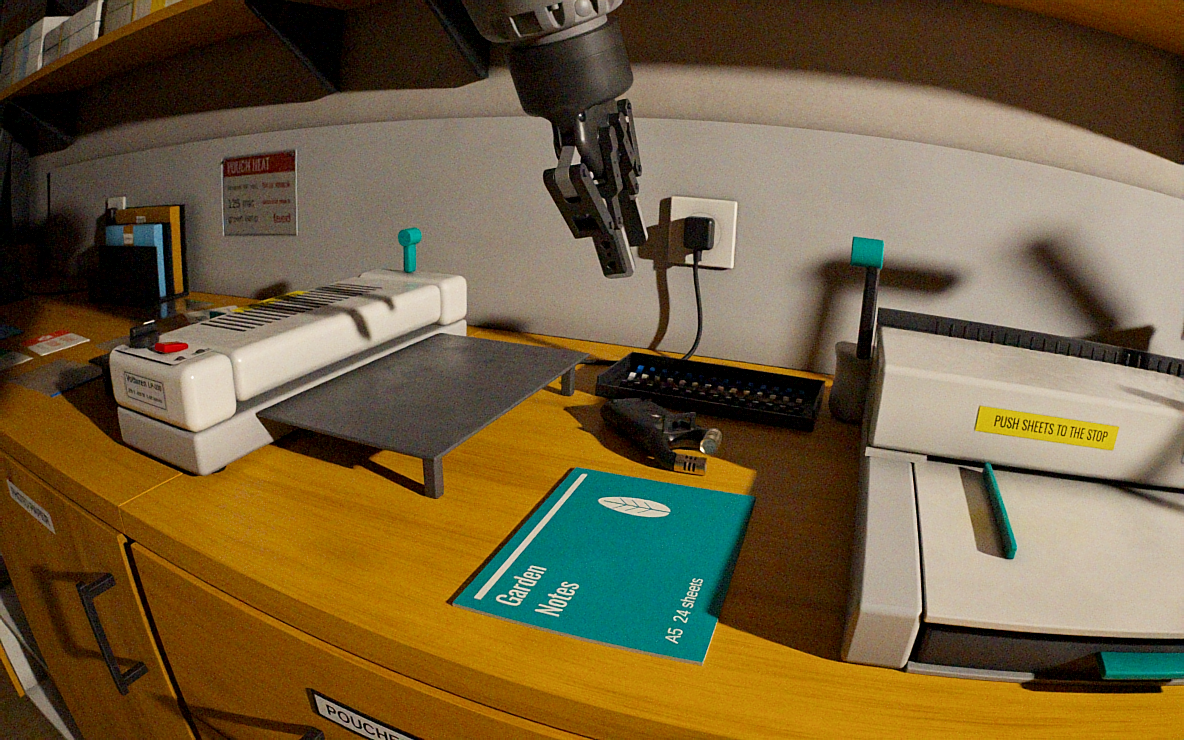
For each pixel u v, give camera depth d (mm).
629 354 843
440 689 366
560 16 372
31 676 1040
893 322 652
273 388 586
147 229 1126
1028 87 697
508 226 975
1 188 1331
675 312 925
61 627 625
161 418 509
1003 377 488
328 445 608
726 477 585
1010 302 765
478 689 352
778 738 300
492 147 952
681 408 732
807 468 604
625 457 618
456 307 856
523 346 781
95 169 1314
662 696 333
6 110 1276
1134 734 251
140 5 863
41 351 830
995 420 482
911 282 807
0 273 1145
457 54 949
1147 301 689
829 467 606
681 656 361
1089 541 382
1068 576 346
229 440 532
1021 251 744
